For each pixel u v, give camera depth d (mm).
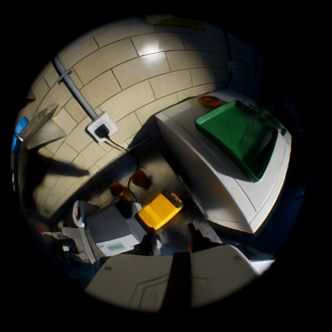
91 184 468
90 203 468
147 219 186
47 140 127
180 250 259
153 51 162
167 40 127
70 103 171
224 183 178
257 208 119
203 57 210
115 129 304
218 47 142
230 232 739
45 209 328
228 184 174
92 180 452
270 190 118
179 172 640
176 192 385
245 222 124
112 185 390
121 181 482
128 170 504
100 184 510
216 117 269
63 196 405
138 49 141
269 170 140
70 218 448
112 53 119
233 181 173
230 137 220
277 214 455
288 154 112
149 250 74
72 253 201
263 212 108
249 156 178
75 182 406
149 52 163
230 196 162
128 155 467
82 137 287
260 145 176
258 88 491
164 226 328
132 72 210
